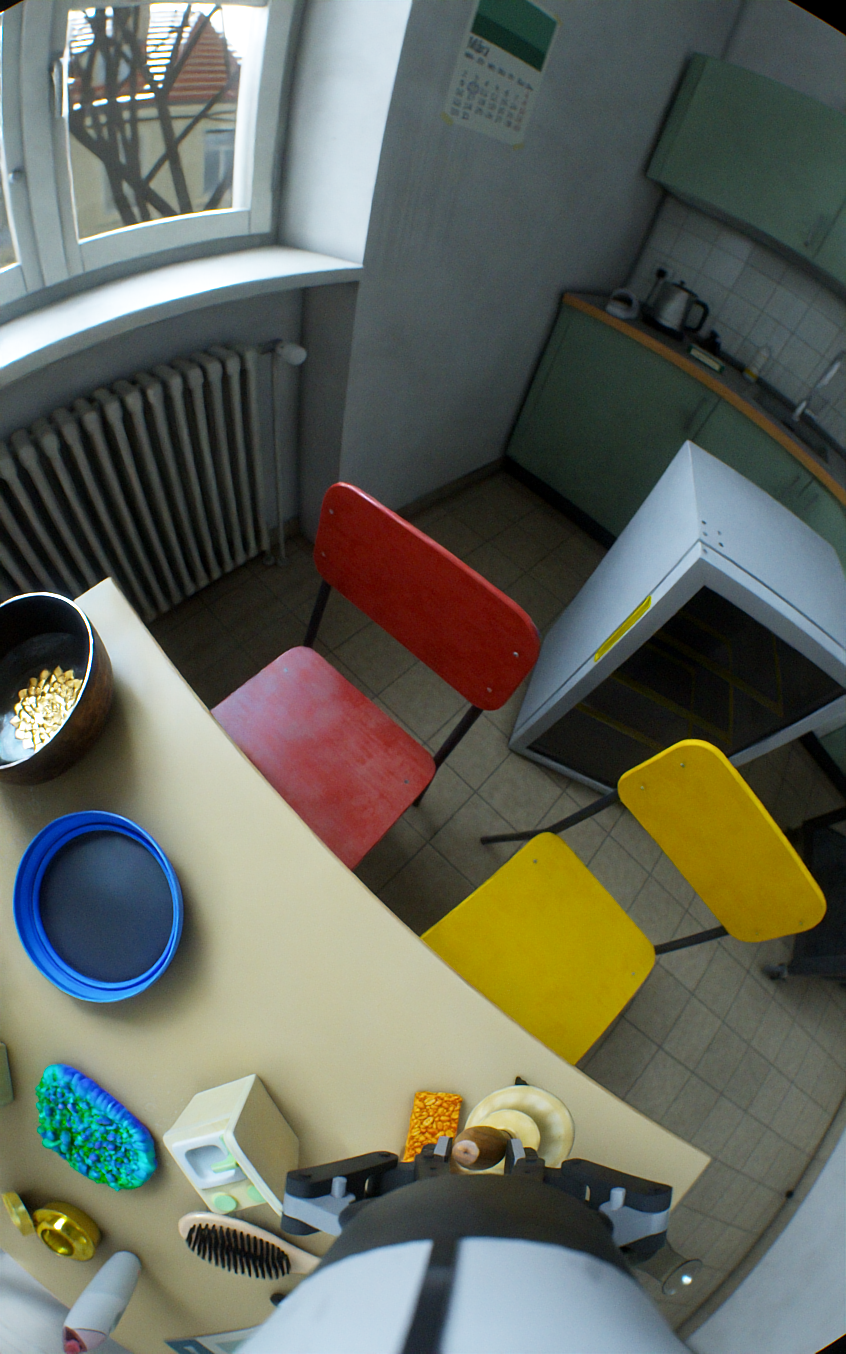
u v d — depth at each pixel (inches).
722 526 24.83
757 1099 32.91
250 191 22.39
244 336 32.48
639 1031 38.00
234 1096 9.94
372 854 44.03
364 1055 12.76
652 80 14.91
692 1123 31.81
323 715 31.04
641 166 29.10
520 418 65.41
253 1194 7.10
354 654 54.33
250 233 26.18
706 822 20.20
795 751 60.52
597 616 39.03
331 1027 13.10
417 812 46.84
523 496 75.02
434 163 20.69
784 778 57.45
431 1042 13.32
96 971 12.12
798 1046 36.66
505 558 66.46
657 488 35.04
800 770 58.88
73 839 14.15
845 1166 19.51
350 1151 10.73
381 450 49.56
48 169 10.31
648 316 46.30
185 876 14.69
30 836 13.82
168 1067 11.15
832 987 41.26
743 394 40.17
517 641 20.91
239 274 22.73
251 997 13.12
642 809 23.39
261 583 56.92
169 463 32.34
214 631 52.55
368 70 11.90
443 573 21.45
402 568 23.02
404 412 46.81
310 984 13.74
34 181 10.40
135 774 16.00
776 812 54.24
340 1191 3.55
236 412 33.51
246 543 49.30
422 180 21.85
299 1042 12.63
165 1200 8.06
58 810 14.60
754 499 28.73
